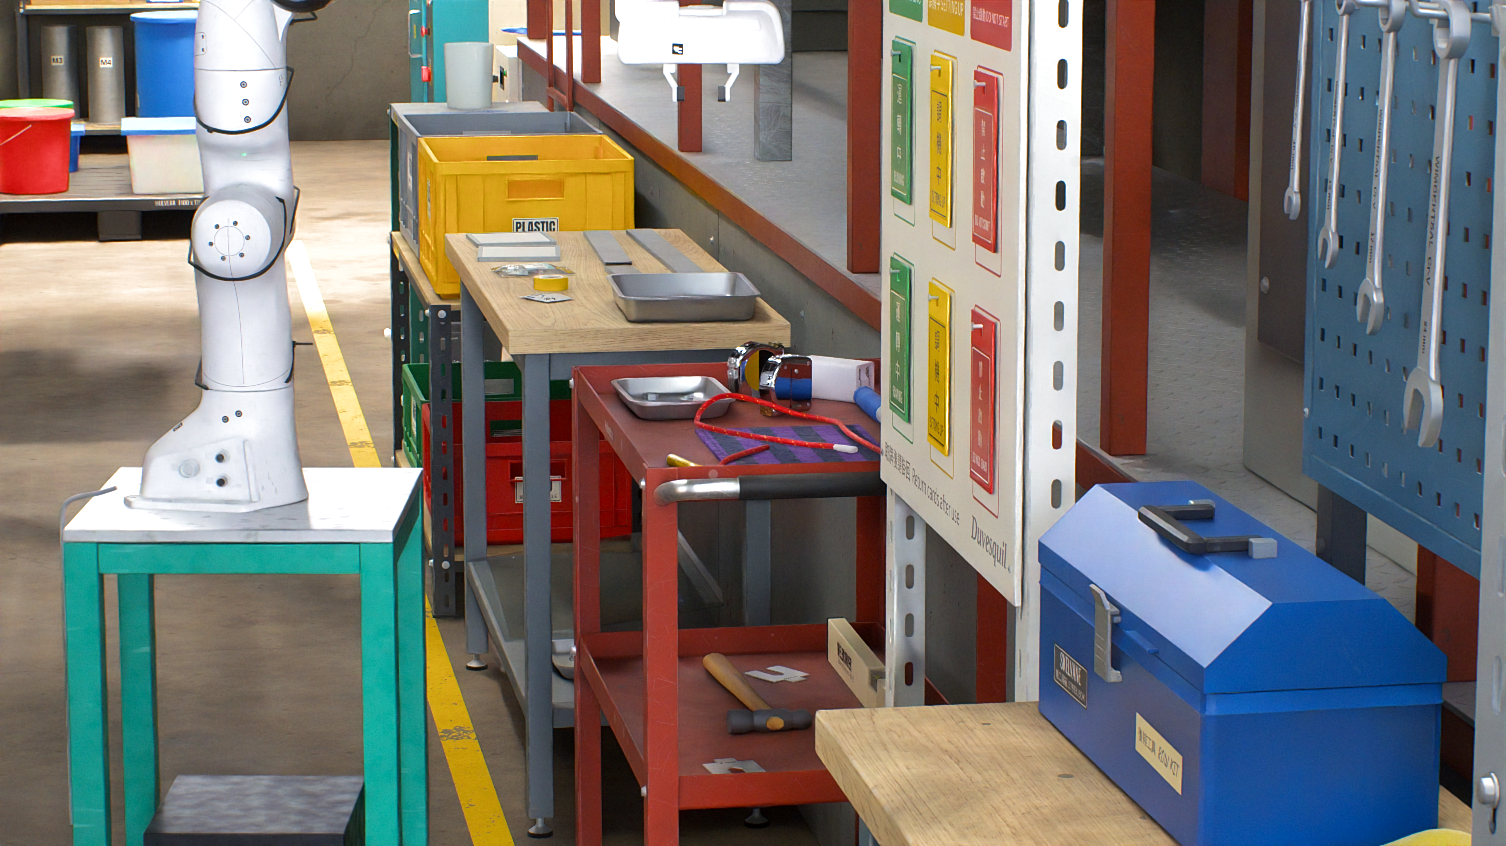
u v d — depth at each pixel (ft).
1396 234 8.698
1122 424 12.347
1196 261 17.205
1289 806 8.322
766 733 14.288
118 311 35.912
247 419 14.637
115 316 35.587
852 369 15.025
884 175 11.920
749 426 14.522
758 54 14.492
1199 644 8.345
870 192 16.741
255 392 14.627
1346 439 9.106
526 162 22.826
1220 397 13.509
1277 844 8.332
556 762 19.670
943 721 9.581
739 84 26.740
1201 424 12.957
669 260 20.022
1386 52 8.338
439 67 42.983
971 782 9.006
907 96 11.444
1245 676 8.248
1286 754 8.299
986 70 10.436
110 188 41.985
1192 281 16.540
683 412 14.653
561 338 17.780
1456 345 8.320
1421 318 8.086
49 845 18.165
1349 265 9.045
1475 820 5.023
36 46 51.329
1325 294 9.236
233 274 14.347
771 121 21.510
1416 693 8.332
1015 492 10.241
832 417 14.721
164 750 19.914
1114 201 12.212
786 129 21.533
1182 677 8.397
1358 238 8.972
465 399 21.378
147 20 42.967
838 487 12.890
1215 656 8.233
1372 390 8.902
